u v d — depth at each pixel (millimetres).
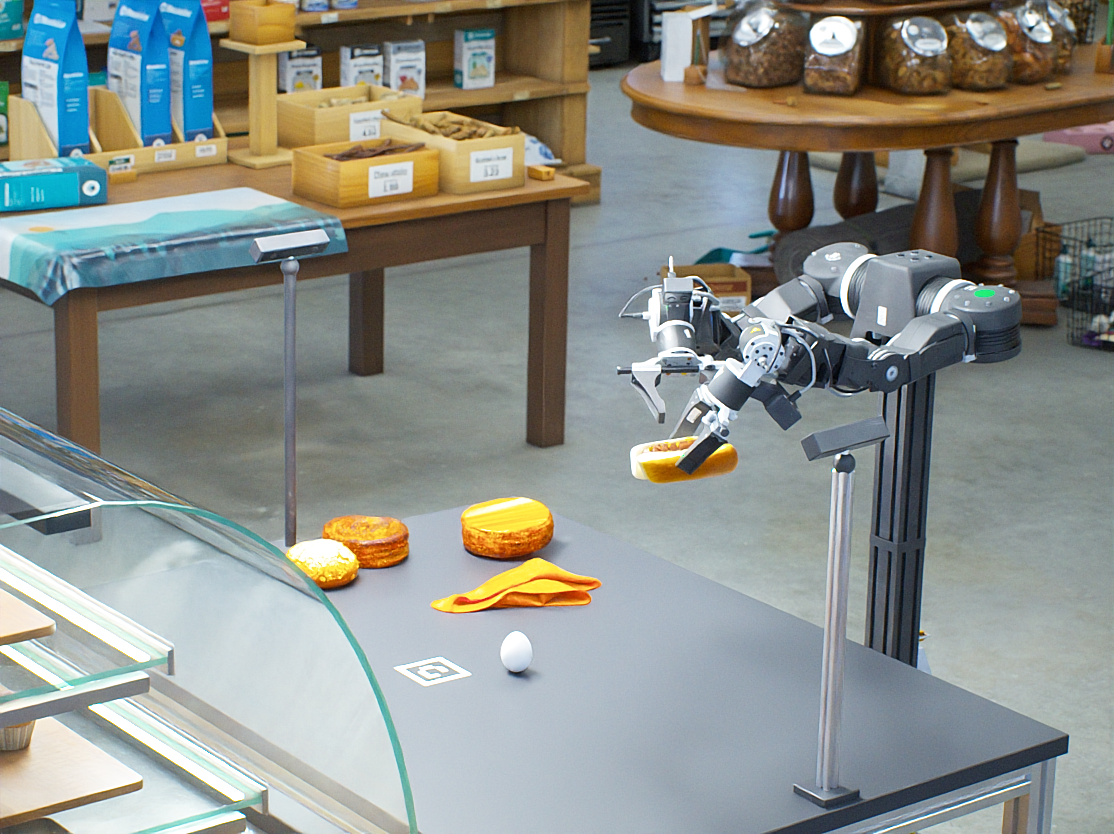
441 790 3563
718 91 8393
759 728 3778
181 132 7425
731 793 3574
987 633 6259
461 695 3865
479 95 10041
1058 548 6821
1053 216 10394
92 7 9254
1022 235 9319
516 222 7273
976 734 3775
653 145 11513
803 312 4373
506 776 3609
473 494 7118
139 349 8357
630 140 11604
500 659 3996
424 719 3782
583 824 3476
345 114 7653
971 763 3682
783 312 4367
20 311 8747
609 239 9873
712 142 8170
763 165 11173
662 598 4249
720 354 4278
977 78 8452
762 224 10156
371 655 4000
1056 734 3781
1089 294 9242
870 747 3725
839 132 8085
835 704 3538
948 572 6638
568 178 7385
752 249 9776
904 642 4451
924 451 4383
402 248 7069
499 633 4094
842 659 3520
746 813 3517
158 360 8246
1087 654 6150
